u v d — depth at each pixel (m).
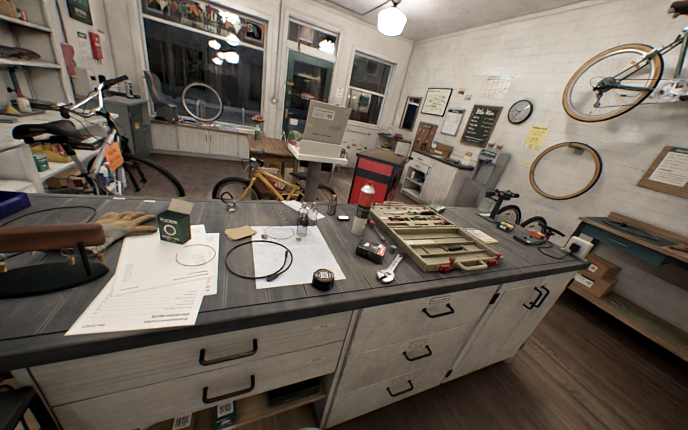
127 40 3.630
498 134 3.519
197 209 0.946
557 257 1.231
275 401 0.852
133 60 3.750
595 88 2.245
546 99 2.976
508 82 3.394
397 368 1.008
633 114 2.323
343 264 0.809
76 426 0.545
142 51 3.837
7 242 0.467
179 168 3.684
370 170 3.127
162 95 4.024
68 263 0.570
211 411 0.815
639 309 2.201
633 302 2.311
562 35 2.836
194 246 0.737
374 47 4.956
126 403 0.568
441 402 1.316
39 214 0.731
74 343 0.432
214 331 0.536
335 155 1.291
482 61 3.760
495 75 3.568
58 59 2.145
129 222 0.740
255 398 0.874
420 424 1.199
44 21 2.051
